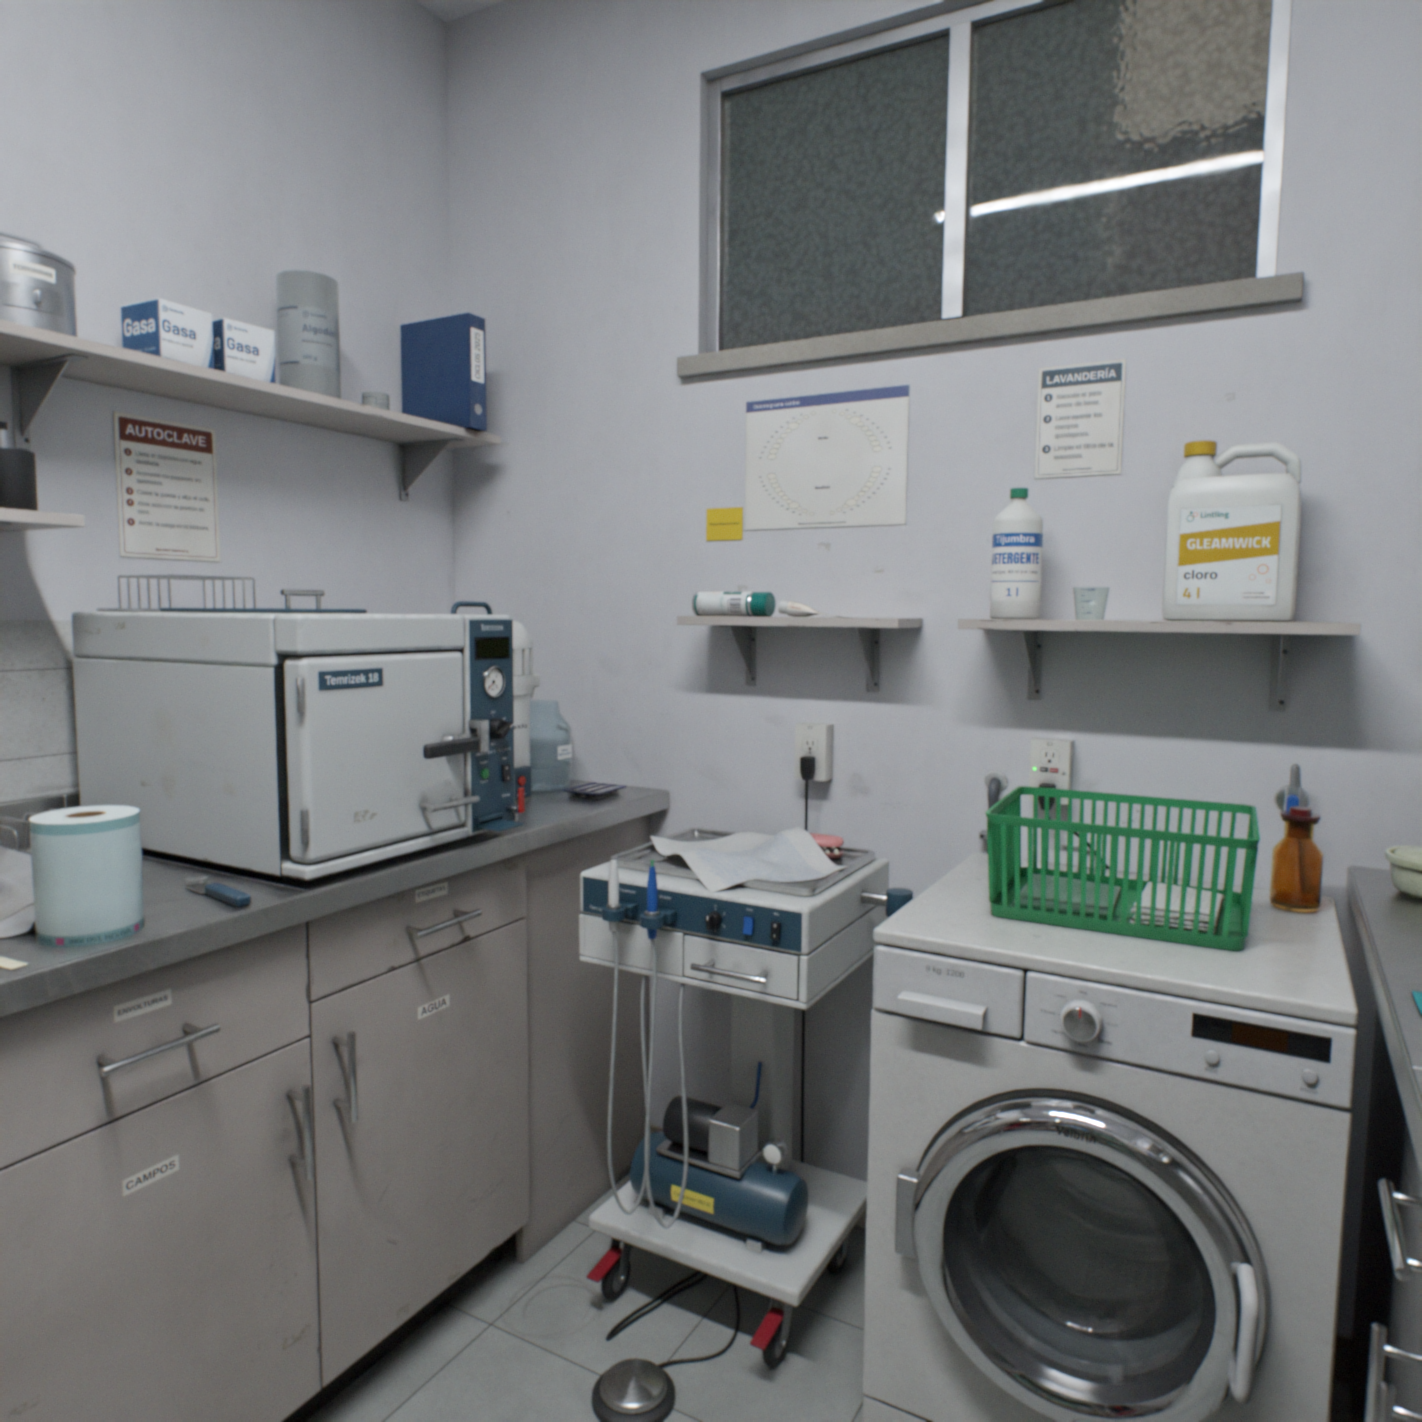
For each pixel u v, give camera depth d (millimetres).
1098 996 1311
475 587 2545
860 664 2055
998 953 1373
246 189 2009
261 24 2018
